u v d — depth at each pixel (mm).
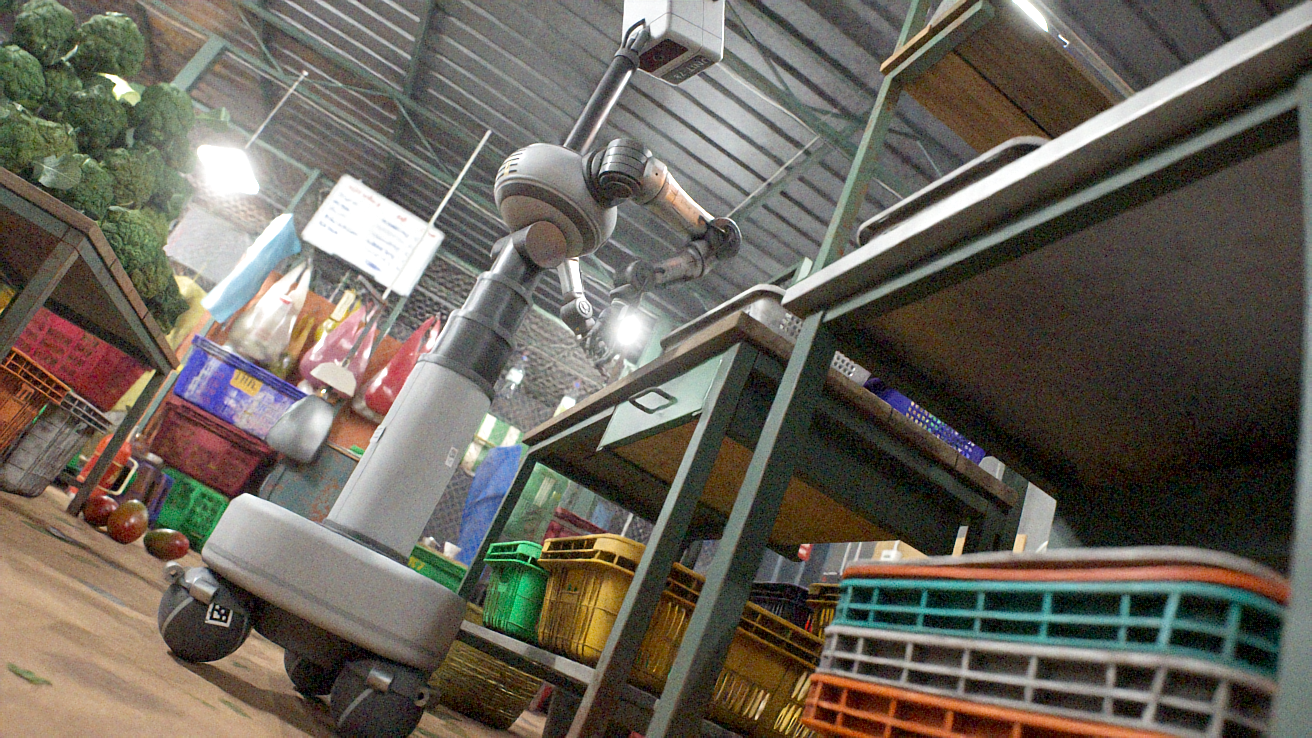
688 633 857
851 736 631
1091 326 814
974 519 1299
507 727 2307
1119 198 616
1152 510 945
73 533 1804
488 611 1758
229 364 4284
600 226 1461
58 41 1719
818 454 1215
